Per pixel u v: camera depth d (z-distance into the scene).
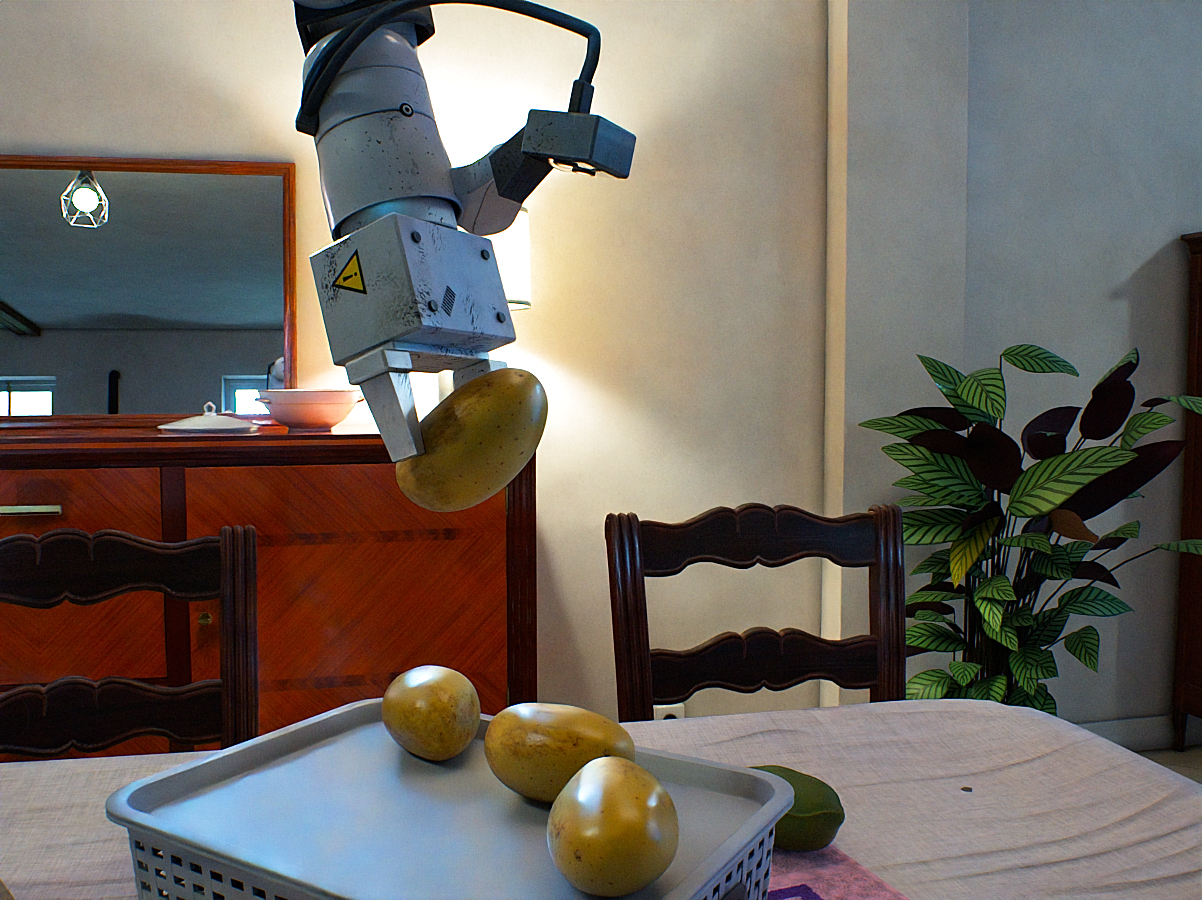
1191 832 0.839
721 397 2.815
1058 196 2.999
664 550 1.498
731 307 2.804
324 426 2.246
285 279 2.513
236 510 2.104
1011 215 2.970
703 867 0.508
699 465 2.814
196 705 1.312
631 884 0.477
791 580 2.894
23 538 1.256
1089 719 3.140
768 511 1.553
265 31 2.502
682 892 0.483
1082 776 0.968
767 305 2.826
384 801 0.620
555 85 2.663
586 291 2.716
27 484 2.034
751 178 2.793
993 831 0.877
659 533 1.499
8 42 2.379
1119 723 3.149
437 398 2.651
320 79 0.556
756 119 2.785
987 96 2.929
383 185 0.554
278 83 2.517
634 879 0.476
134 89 2.447
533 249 2.679
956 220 2.802
